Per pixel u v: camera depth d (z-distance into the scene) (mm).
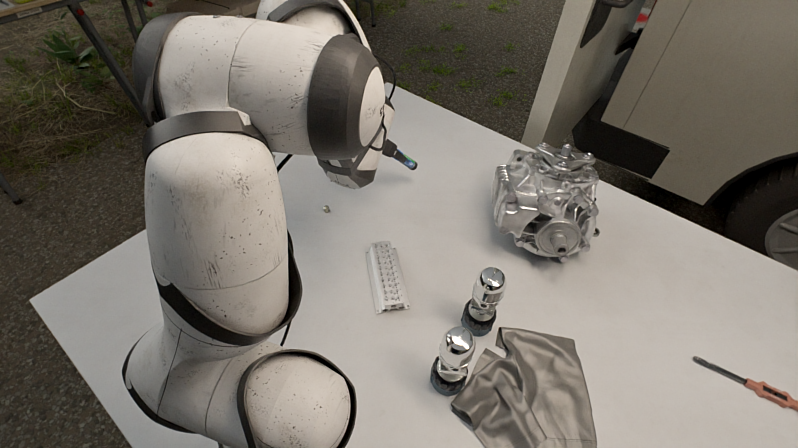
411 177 1187
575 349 846
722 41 1383
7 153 2259
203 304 321
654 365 829
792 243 1639
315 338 851
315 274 957
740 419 764
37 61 2992
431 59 3147
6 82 2637
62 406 1424
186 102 323
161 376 393
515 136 2516
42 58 2853
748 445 735
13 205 2044
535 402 773
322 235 1035
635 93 1649
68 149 2281
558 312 905
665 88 1571
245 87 313
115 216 2012
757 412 773
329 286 936
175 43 324
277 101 314
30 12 1673
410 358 828
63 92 2730
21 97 2608
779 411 775
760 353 852
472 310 838
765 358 845
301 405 401
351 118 318
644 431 746
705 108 1525
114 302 896
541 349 839
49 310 880
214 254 300
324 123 316
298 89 310
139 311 883
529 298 927
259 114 321
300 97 312
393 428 740
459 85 2903
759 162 1515
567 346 843
